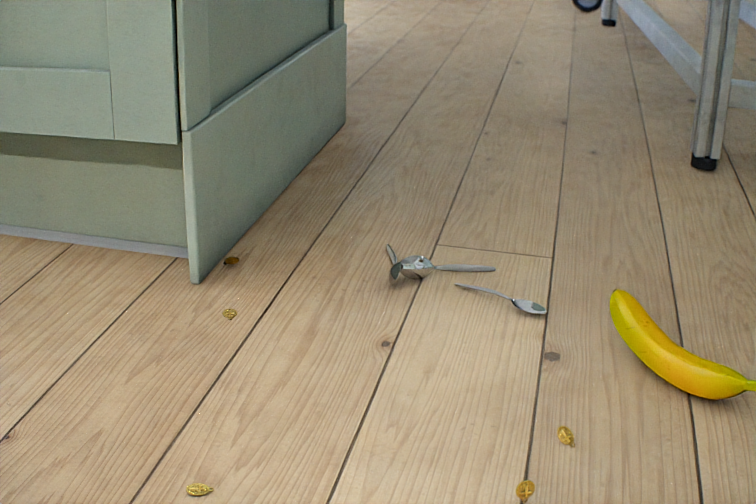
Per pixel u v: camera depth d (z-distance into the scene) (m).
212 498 0.626
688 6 2.889
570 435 0.687
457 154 1.333
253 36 1.029
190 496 0.626
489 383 0.773
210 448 0.680
